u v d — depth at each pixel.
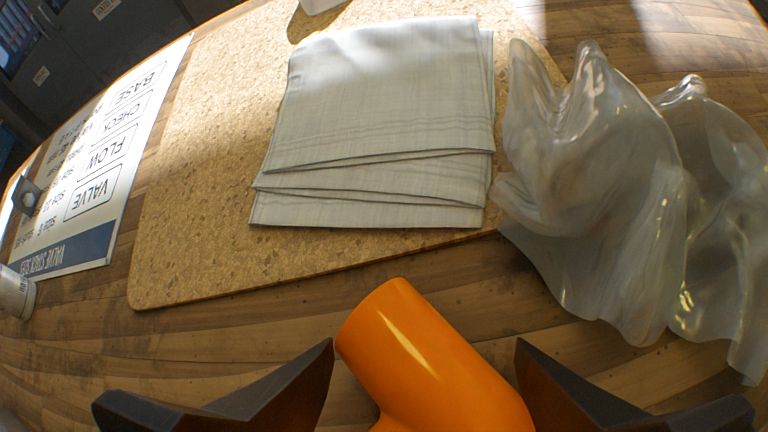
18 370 0.216
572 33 0.198
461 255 0.154
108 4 1.662
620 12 0.197
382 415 0.109
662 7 0.190
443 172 0.163
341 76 0.214
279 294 0.171
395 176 0.170
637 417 0.054
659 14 0.187
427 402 0.095
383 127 0.184
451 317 0.143
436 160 0.168
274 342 0.160
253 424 0.069
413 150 0.171
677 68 0.162
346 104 0.200
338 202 0.175
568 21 0.204
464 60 0.191
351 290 0.161
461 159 0.164
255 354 0.159
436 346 0.104
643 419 0.052
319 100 0.208
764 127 0.122
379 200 0.168
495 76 0.191
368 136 0.184
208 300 0.181
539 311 0.133
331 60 0.224
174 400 0.159
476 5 0.228
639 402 0.103
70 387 0.184
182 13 1.808
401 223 0.160
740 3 0.170
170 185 0.232
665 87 0.159
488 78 0.186
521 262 0.145
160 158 0.254
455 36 0.201
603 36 0.190
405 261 0.160
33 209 0.340
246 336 0.165
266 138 0.220
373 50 0.216
